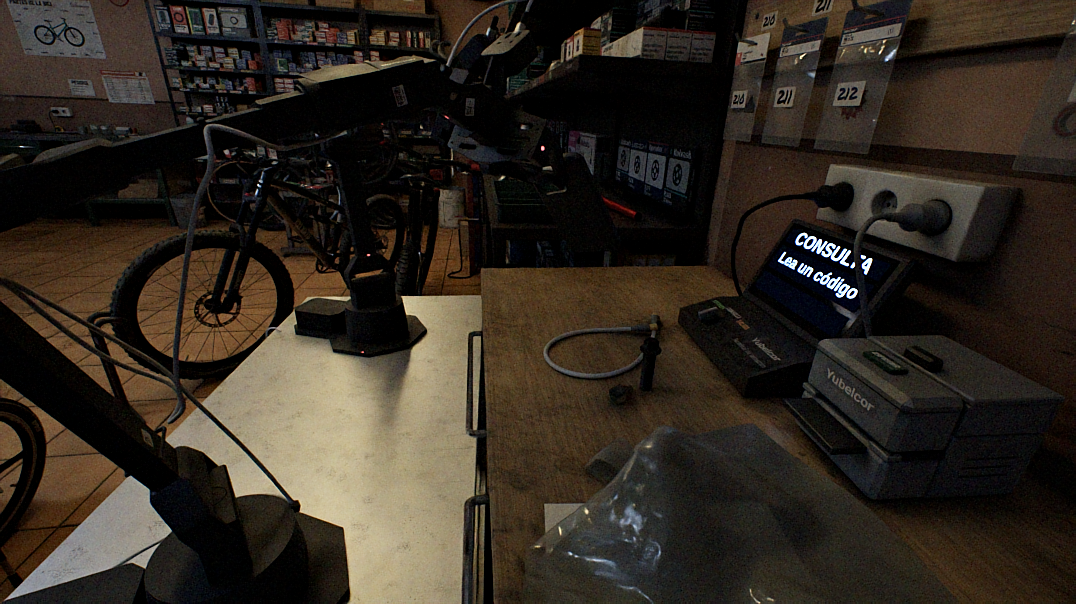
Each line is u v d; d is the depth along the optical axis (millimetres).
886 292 534
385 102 401
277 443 700
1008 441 401
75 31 4422
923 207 502
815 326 605
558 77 1148
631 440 488
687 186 1162
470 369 796
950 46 522
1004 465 412
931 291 571
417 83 407
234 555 414
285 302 2304
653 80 973
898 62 608
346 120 390
